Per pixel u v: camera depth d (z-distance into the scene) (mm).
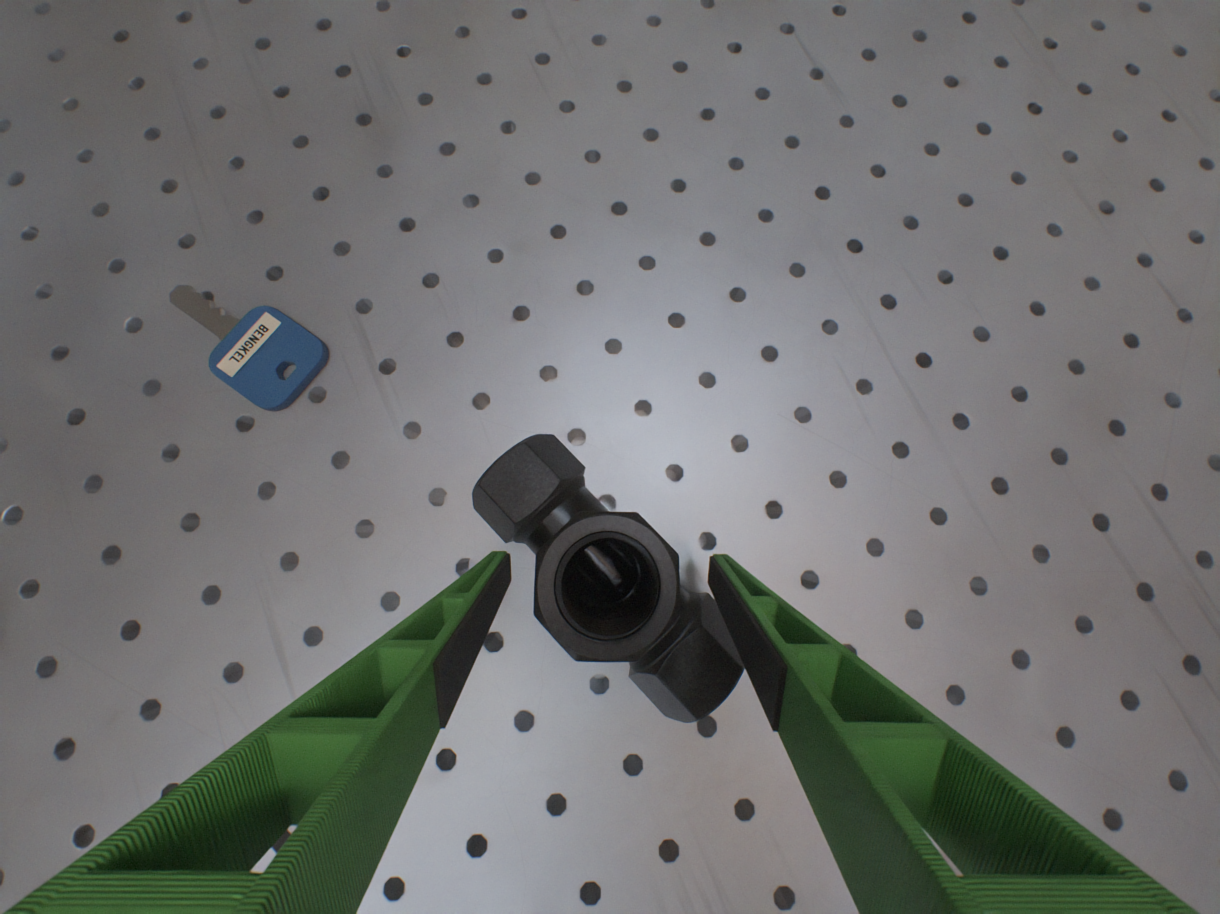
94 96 143
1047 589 122
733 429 128
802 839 109
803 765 53
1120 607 122
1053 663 118
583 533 77
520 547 121
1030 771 113
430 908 105
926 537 124
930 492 126
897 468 127
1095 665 119
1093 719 116
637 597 87
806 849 109
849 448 128
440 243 137
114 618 115
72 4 150
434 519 121
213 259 134
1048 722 116
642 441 127
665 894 107
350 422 126
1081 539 125
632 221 140
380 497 122
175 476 122
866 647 118
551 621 74
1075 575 123
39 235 134
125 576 117
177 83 145
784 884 108
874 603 120
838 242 140
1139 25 159
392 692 63
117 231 135
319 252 135
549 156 143
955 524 125
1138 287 140
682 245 139
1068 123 151
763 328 134
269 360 125
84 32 148
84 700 111
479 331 132
